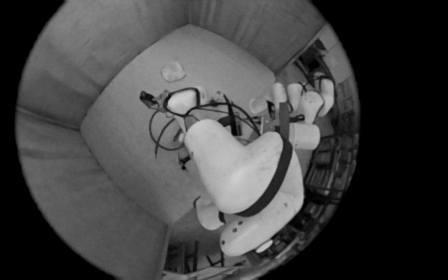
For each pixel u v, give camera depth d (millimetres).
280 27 379
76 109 578
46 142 225
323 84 163
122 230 289
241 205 85
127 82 761
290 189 94
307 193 1103
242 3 406
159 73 776
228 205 90
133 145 669
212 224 217
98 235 149
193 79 768
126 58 739
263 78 796
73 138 546
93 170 513
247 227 89
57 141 344
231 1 448
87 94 610
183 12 736
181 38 868
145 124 698
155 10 541
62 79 320
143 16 522
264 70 818
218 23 759
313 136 148
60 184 185
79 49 320
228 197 92
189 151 185
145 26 628
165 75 770
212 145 146
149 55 818
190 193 615
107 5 225
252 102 718
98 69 579
